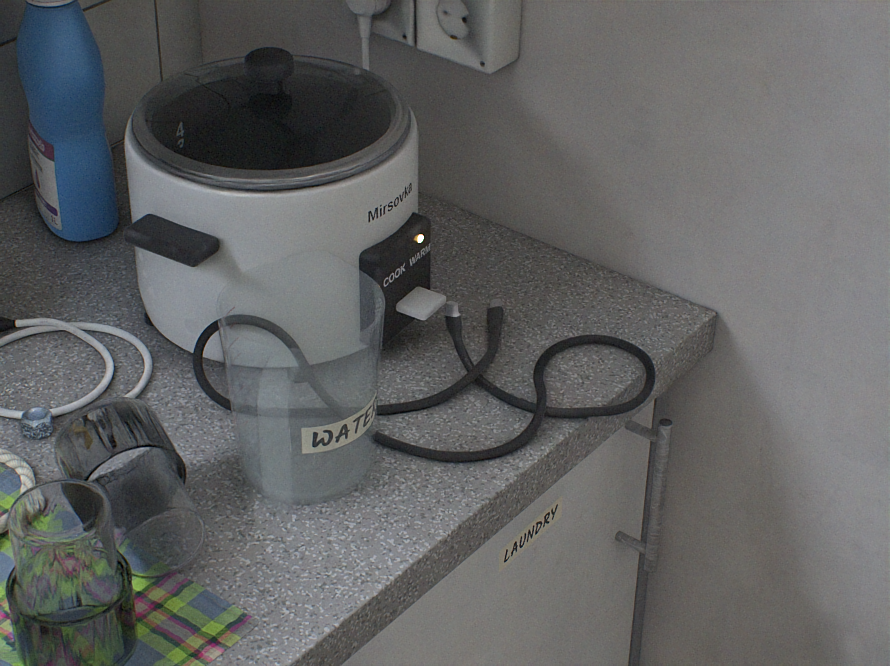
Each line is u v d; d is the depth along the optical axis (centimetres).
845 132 137.2
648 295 154.1
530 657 156.8
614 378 143.7
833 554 157.3
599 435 141.9
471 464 134.2
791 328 149.0
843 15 132.8
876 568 154.9
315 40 169.9
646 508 165.7
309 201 133.4
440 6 151.8
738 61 140.5
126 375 143.2
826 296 145.3
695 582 170.0
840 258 142.7
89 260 157.6
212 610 120.4
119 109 174.3
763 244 147.0
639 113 149.1
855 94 135.1
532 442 136.5
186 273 138.2
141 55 174.0
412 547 126.2
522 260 158.6
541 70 153.7
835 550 157.0
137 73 174.5
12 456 132.6
